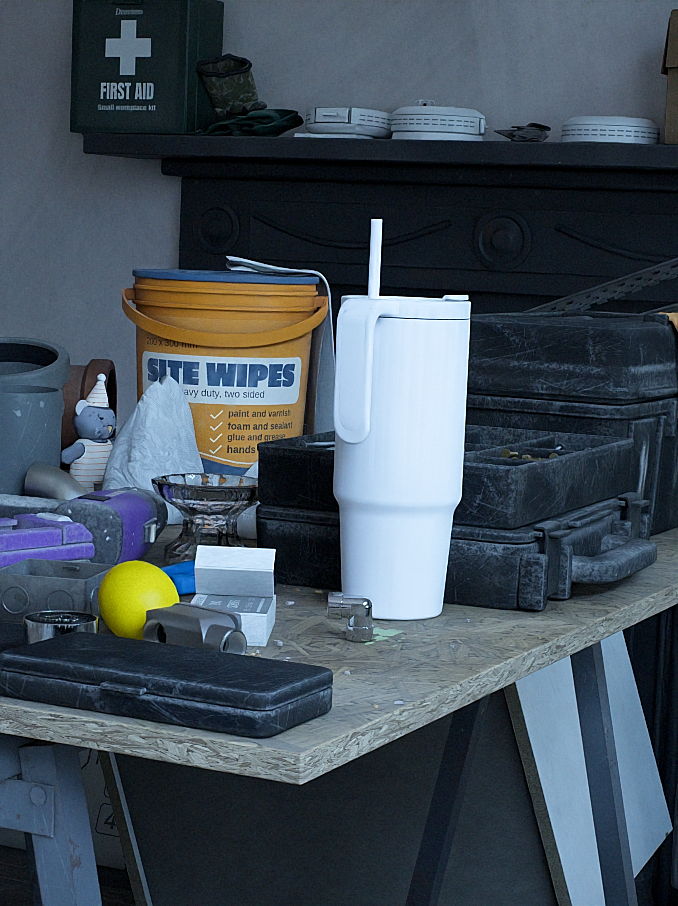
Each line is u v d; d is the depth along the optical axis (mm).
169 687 1165
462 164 3202
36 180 3697
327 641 1428
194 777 2719
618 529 1777
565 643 1492
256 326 2060
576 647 1514
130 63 3414
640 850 2870
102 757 2752
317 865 2666
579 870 2594
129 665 1197
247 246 3445
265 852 2691
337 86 3417
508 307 3288
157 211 3590
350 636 1430
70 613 1349
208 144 3323
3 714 1204
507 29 3276
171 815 2736
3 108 3717
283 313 2076
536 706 2590
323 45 3422
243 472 2081
